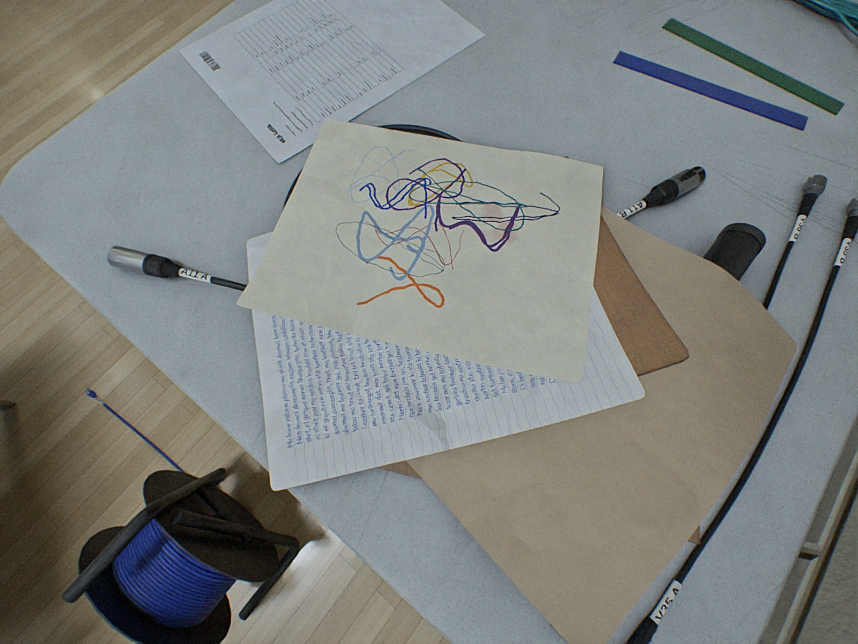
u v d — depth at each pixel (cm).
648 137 40.7
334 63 45.2
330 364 32.1
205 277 35.1
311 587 91.9
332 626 89.2
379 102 43.1
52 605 91.9
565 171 37.5
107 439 104.1
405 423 30.6
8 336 114.5
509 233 34.7
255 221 38.4
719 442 25.5
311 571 92.9
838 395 31.7
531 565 25.2
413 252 34.2
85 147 42.0
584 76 43.7
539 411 29.5
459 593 27.8
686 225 37.2
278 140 41.6
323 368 32.1
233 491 99.2
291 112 42.9
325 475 29.8
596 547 24.6
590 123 41.5
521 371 30.9
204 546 69.2
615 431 27.4
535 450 28.5
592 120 41.6
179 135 42.3
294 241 35.5
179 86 44.6
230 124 42.6
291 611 90.4
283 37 46.8
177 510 68.0
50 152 41.9
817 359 32.7
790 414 31.3
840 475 33.2
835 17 45.2
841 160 39.2
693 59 44.2
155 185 40.1
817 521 32.4
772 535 28.5
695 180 36.9
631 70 43.8
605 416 28.2
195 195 39.6
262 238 36.2
